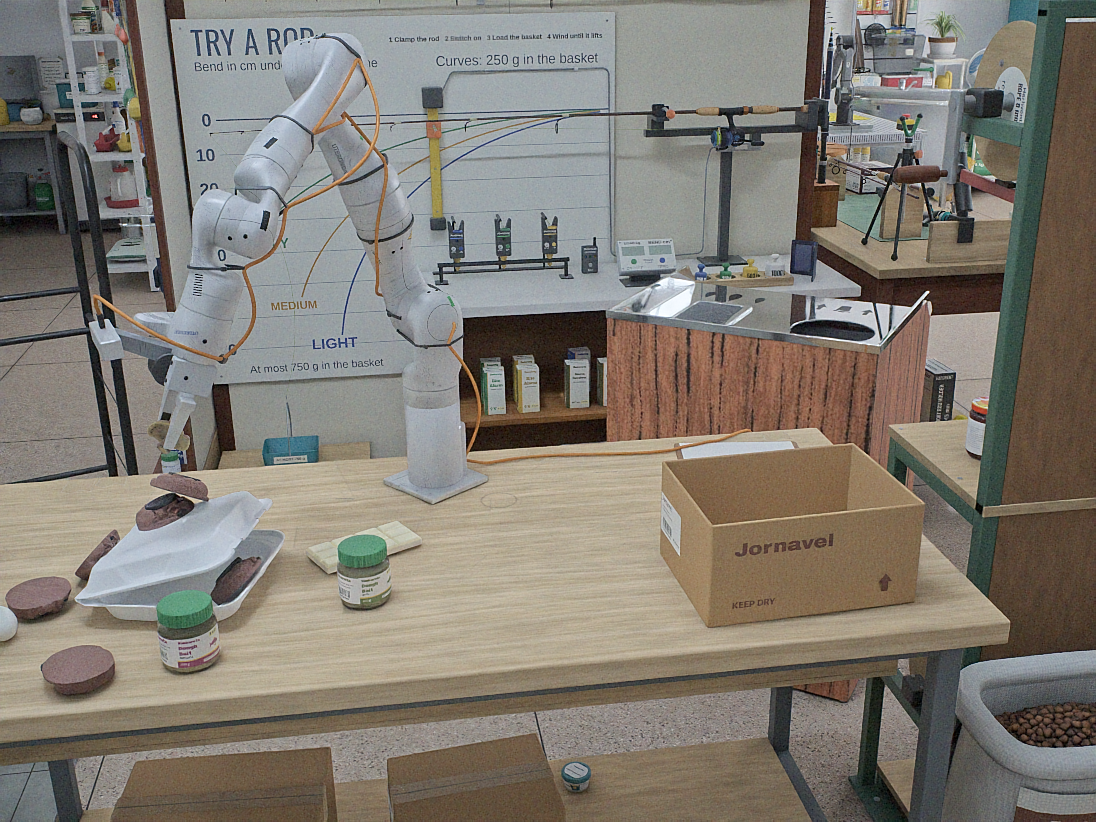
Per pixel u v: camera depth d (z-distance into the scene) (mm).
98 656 1456
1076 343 1856
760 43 3594
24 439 4539
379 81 3446
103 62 6528
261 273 3588
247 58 3368
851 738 2721
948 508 3866
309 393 3761
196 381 1518
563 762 2335
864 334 3030
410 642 1527
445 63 3457
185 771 2010
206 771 2009
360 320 3687
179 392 1514
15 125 7893
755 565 1533
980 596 1621
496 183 3603
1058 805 1732
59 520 1882
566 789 2258
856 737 2724
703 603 1557
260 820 1891
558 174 3623
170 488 1643
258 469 2066
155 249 3403
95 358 3611
